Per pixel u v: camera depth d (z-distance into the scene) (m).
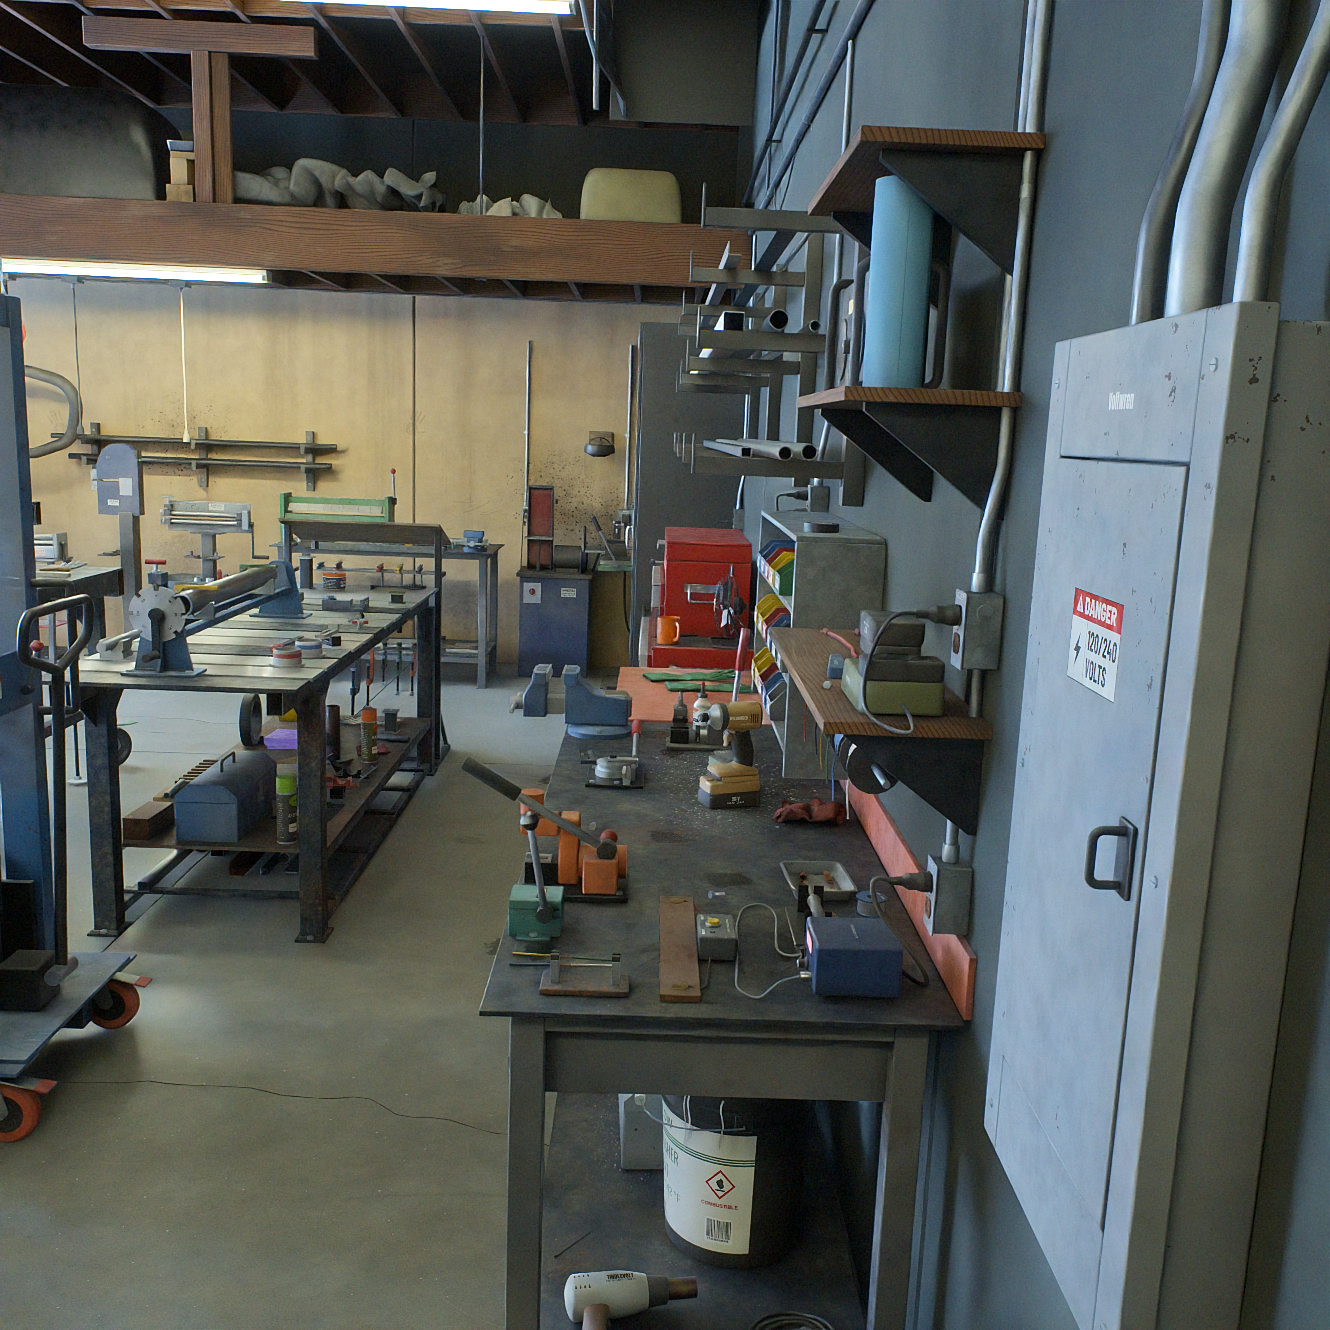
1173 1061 0.939
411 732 5.939
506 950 2.005
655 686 4.134
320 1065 3.433
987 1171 1.708
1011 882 1.299
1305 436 0.864
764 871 2.415
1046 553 1.223
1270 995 0.940
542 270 6.914
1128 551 1.007
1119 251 1.338
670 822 2.695
